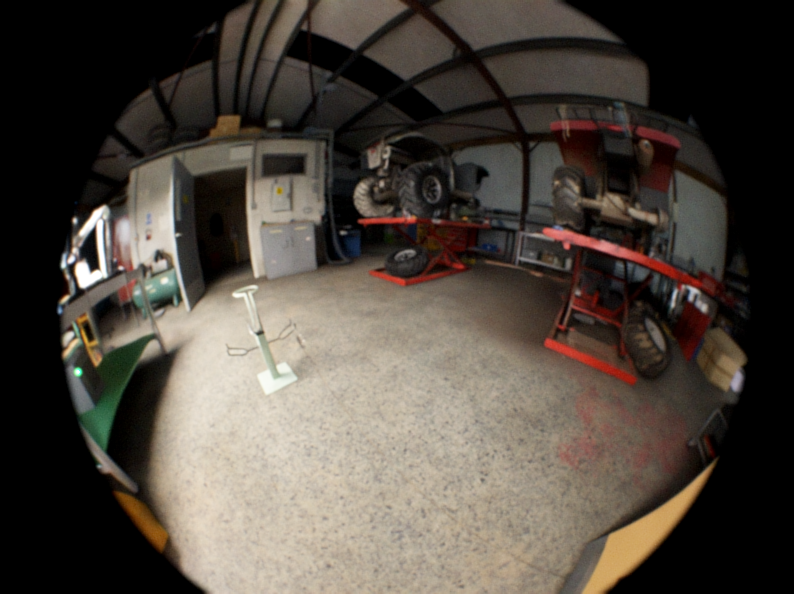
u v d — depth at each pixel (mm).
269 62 1360
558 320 1545
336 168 6414
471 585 162
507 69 1584
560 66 908
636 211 704
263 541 224
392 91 3008
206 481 319
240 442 550
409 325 1587
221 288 2515
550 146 3096
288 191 2828
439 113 3697
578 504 307
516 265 4286
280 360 1101
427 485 519
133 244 1041
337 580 176
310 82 2328
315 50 1434
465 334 1470
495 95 2454
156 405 473
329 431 708
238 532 209
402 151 1973
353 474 546
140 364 650
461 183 2565
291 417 740
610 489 286
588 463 446
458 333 1483
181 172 1108
